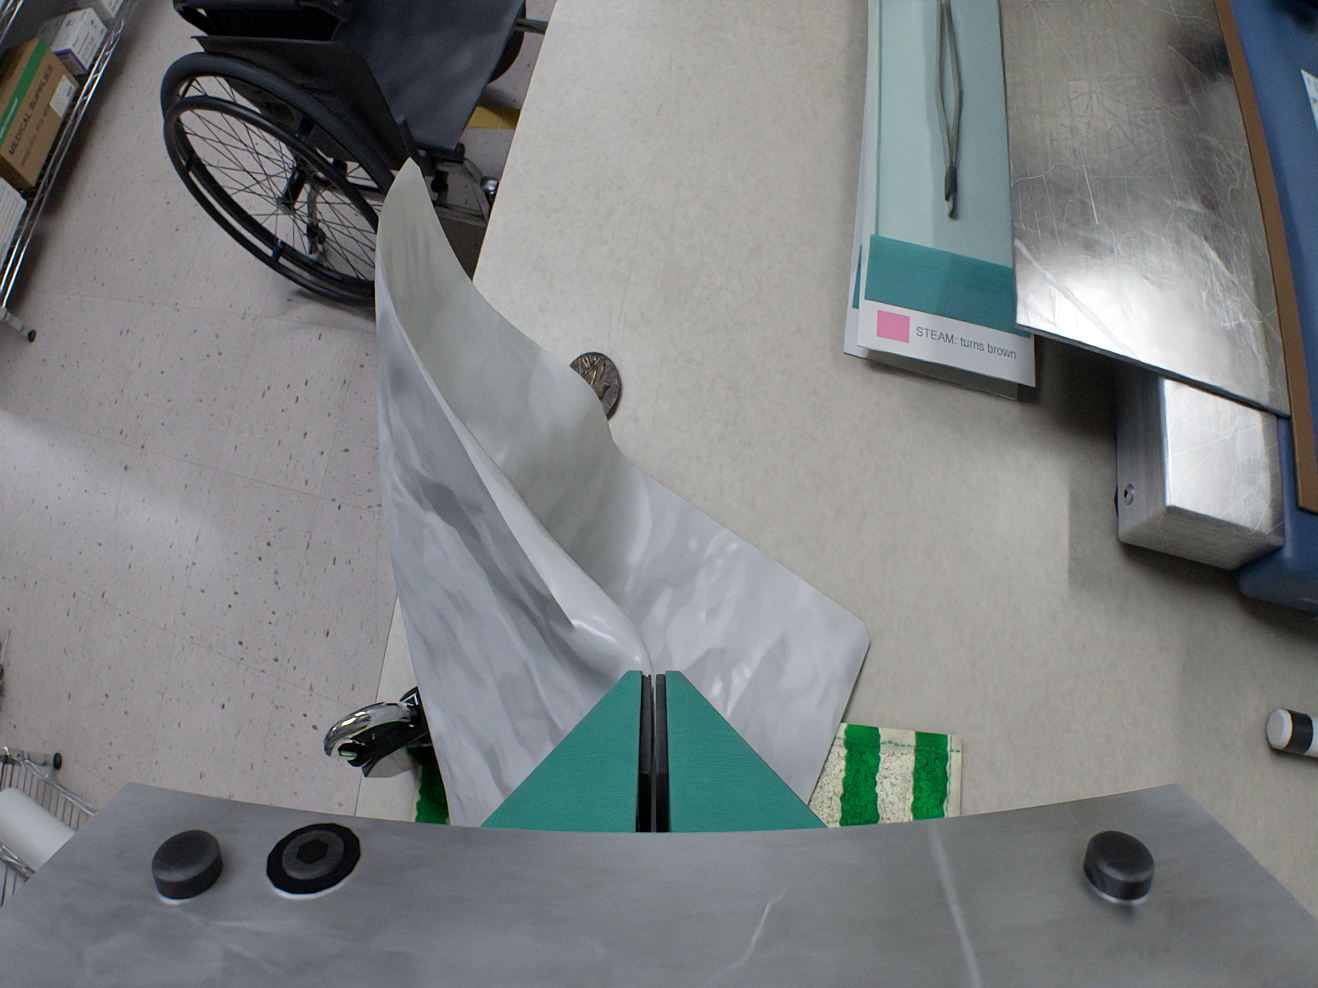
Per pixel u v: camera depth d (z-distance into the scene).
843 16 0.364
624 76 0.363
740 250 0.331
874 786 0.267
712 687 0.280
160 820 0.052
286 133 0.904
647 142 0.351
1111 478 0.292
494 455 0.231
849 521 0.297
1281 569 0.232
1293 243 0.260
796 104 0.351
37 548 1.357
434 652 0.190
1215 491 0.237
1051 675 0.275
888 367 0.312
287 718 1.218
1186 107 0.278
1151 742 0.263
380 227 0.194
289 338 1.410
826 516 0.298
